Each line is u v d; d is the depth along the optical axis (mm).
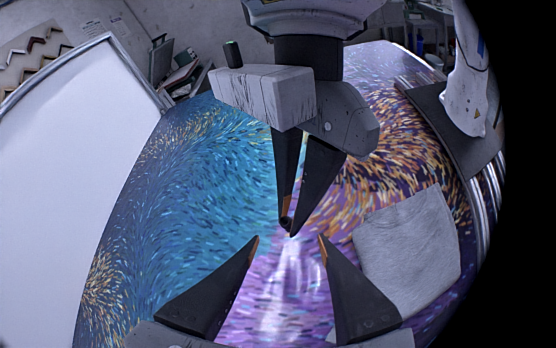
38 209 352
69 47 984
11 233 237
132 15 1709
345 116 86
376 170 255
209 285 93
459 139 108
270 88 69
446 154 147
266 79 69
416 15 609
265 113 82
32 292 210
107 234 523
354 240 204
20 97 330
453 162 123
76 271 391
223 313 73
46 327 169
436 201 126
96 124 627
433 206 127
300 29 85
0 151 260
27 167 347
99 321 274
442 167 147
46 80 429
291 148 161
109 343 215
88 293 362
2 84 499
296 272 228
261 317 198
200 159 552
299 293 200
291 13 74
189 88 1386
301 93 71
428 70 259
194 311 68
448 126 141
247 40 1869
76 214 473
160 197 522
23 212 300
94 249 488
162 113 1002
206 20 1756
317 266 217
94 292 359
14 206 276
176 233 402
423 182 172
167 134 796
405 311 65
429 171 170
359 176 272
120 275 375
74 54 517
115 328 251
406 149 230
